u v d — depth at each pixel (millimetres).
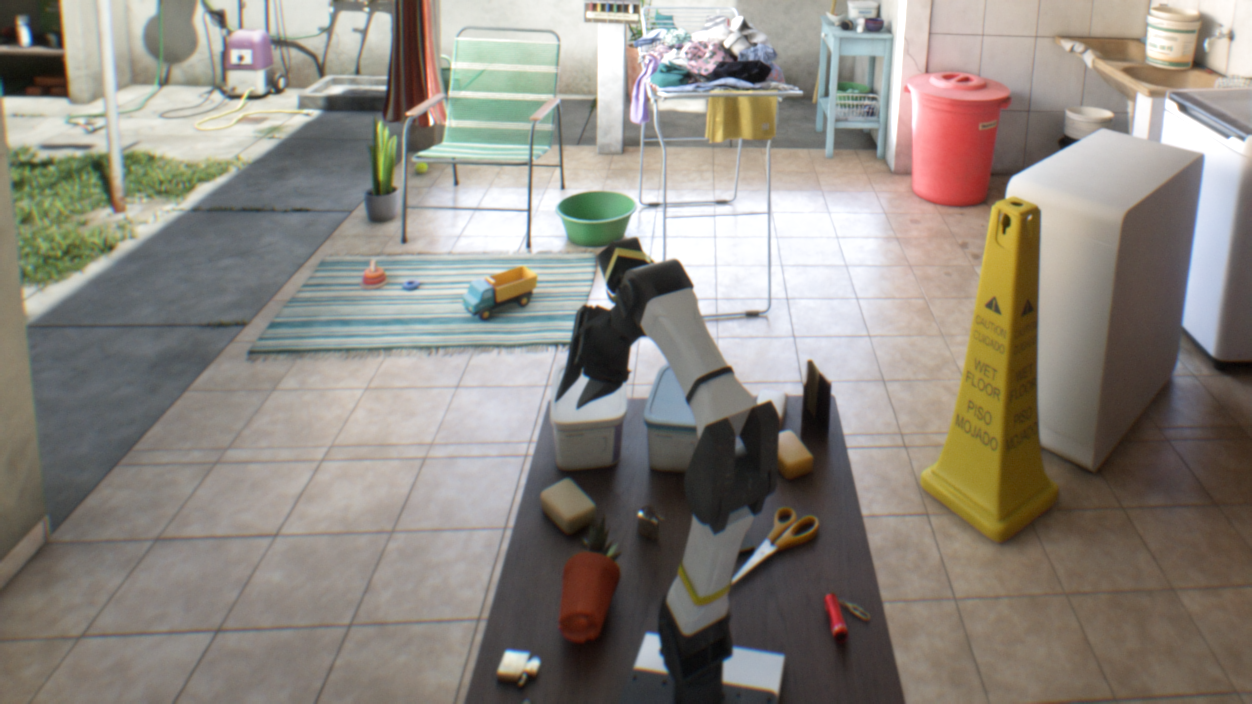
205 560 2332
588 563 1313
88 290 3587
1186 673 2165
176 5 6183
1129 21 5355
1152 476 2851
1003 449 2578
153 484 2583
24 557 2280
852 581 1405
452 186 4809
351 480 2642
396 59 5057
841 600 1360
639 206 4686
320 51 6343
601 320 1250
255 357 3207
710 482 1010
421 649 2116
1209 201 3514
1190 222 3271
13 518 2250
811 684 1230
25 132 5240
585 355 1232
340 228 4248
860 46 5462
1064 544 2550
